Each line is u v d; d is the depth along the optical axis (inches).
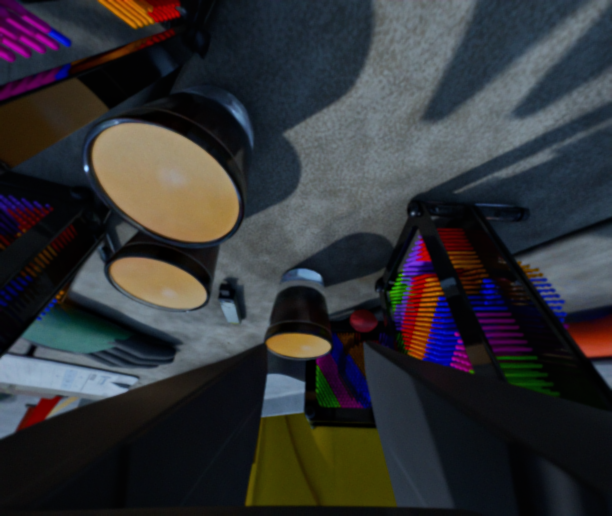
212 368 2.46
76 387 21.35
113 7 2.42
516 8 3.59
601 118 4.57
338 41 3.89
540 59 3.98
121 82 2.36
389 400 2.63
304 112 4.67
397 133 4.87
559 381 3.55
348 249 7.40
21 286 5.47
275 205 6.32
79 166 5.74
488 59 3.99
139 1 2.52
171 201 3.49
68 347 11.47
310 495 34.02
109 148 2.96
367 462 38.56
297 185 5.86
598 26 3.69
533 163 5.21
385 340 10.75
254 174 5.69
